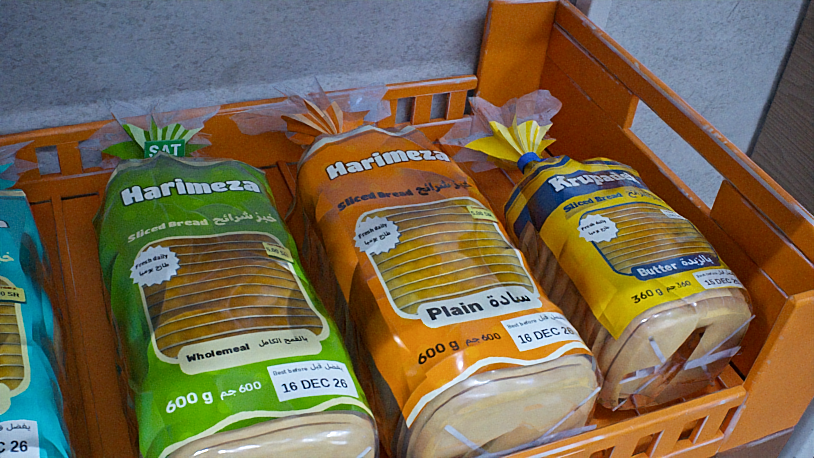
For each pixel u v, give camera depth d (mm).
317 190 575
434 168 586
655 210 593
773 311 584
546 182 606
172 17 670
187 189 542
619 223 572
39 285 491
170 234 502
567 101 782
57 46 649
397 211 546
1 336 433
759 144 1020
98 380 564
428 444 452
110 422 540
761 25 919
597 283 544
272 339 453
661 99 658
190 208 528
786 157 983
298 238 617
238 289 475
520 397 451
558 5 767
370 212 544
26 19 626
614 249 555
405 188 569
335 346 464
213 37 695
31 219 535
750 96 987
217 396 419
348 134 615
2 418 395
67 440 422
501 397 447
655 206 598
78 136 677
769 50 949
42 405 412
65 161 688
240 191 552
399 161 586
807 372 540
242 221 526
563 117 794
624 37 858
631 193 598
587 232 567
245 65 722
